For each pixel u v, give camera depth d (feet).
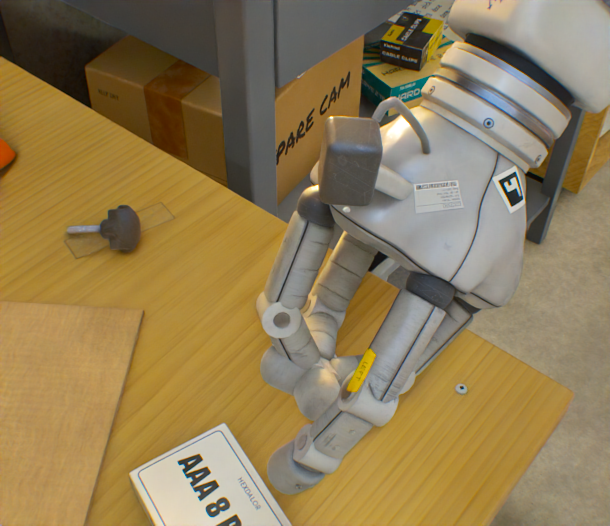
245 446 1.330
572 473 4.054
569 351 4.627
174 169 1.856
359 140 0.779
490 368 1.454
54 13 3.029
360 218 0.961
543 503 3.932
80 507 1.229
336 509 1.250
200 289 1.584
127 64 2.734
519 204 0.995
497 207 0.975
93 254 1.651
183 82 2.650
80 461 1.288
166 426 1.355
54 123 1.982
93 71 2.721
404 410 1.386
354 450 1.327
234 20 1.755
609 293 4.964
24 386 1.393
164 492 1.210
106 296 1.567
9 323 1.496
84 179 1.826
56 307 1.527
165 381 1.423
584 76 0.968
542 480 4.024
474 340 1.500
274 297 1.065
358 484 1.282
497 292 1.029
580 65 0.959
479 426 1.364
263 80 1.898
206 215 1.742
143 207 1.759
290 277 1.055
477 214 0.964
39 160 1.875
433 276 0.955
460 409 1.389
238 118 1.957
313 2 1.905
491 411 1.386
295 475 1.023
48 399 1.374
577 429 4.245
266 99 1.947
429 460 1.315
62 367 1.424
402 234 0.967
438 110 1.012
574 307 4.875
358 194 0.816
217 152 2.654
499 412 1.385
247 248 1.670
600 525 3.849
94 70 2.717
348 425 0.976
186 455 1.256
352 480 1.287
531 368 1.455
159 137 2.760
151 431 1.348
